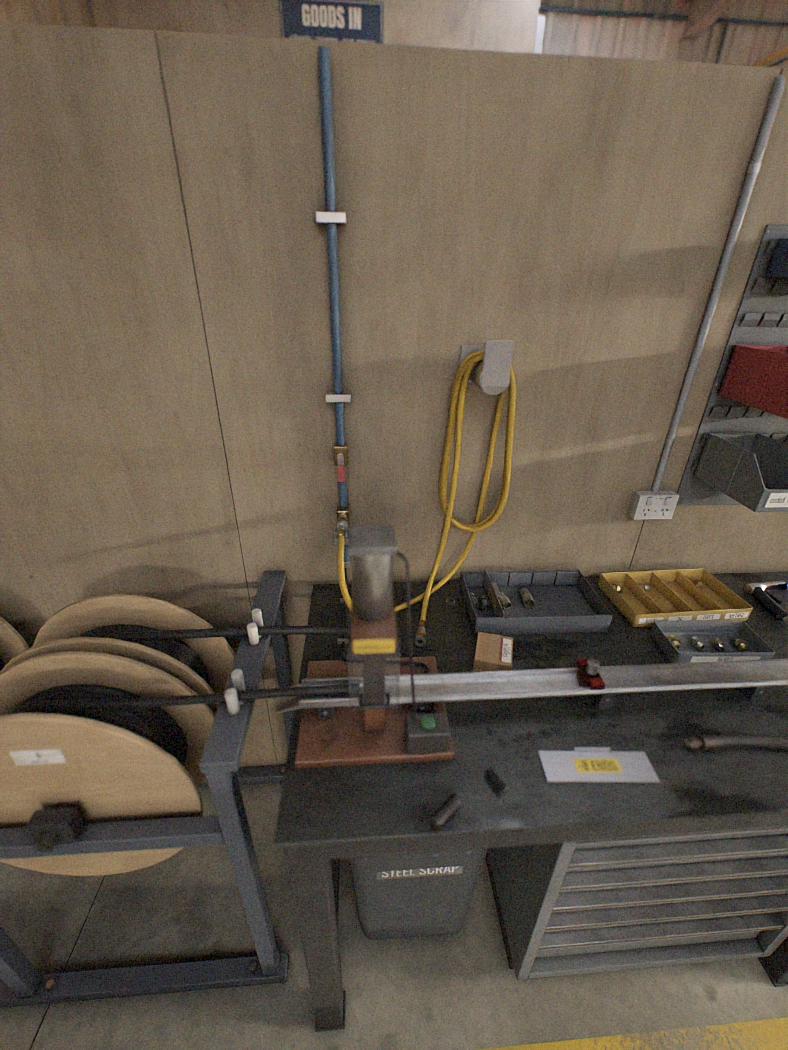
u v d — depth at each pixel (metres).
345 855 0.793
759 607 1.321
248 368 1.095
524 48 3.253
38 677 0.965
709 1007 1.232
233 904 1.416
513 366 1.138
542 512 1.341
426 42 3.202
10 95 0.842
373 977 1.273
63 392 1.090
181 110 0.869
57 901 1.414
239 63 0.844
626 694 1.029
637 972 1.292
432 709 0.951
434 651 1.139
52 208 0.924
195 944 1.329
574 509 1.344
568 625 1.195
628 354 1.145
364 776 0.847
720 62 3.688
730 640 1.188
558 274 1.048
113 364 1.069
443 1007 1.223
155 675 0.986
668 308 1.100
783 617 1.269
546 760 0.879
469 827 0.770
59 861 1.016
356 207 0.961
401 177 0.942
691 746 0.897
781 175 0.989
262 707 1.633
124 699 0.919
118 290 1.000
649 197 0.991
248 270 1.000
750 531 1.427
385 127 0.903
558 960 1.232
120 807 0.943
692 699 1.020
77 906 1.404
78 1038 1.160
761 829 0.949
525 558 1.413
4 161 0.885
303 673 1.067
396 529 1.332
